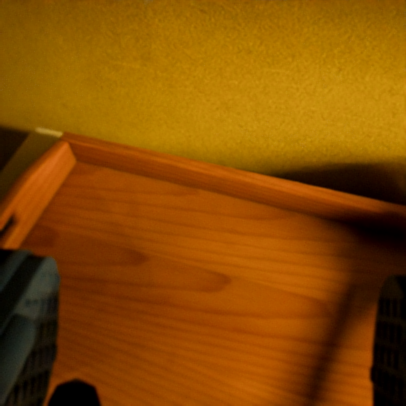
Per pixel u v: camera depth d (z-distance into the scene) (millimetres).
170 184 630
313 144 620
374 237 575
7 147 803
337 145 610
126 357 522
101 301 555
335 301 539
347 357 508
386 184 625
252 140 645
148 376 510
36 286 108
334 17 512
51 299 116
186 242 586
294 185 584
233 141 655
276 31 540
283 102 594
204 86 614
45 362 117
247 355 515
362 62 533
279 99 593
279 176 670
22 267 109
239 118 628
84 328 540
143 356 521
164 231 596
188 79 614
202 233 591
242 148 658
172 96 638
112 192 629
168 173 622
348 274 554
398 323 113
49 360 118
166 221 603
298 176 660
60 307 555
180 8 557
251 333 527
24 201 594
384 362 117
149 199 620
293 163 648
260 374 505
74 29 618
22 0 613
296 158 642
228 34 559
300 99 585
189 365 514
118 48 616
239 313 538
